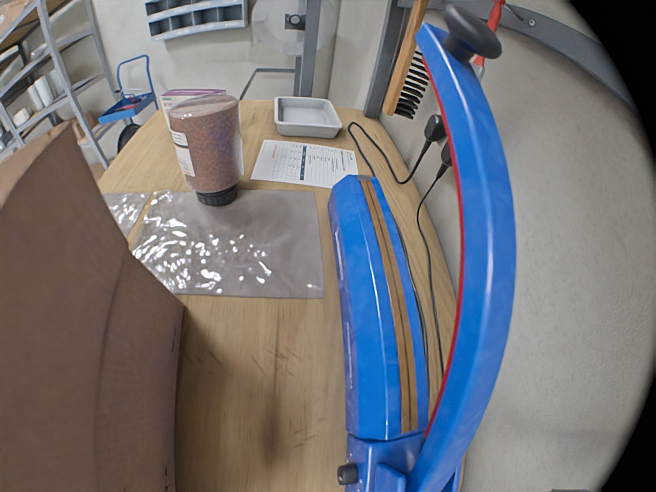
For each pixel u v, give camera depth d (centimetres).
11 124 68.0
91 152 165.6
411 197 39.2
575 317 7.5
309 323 27.5
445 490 8.9
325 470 18.7
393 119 48.2
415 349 18.5
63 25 45.0
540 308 12.7
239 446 20.2
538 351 11.9
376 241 24.4
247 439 20.7
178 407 22.1
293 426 21.5
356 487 14.0
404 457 13.6
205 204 35.7
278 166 41.7
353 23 59.8
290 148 45.0
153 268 30.9
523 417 10.8
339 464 19.0
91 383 9.7
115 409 11.8
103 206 11.0
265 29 89.8
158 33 80.5
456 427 8.4
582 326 6.3
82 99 112.4
